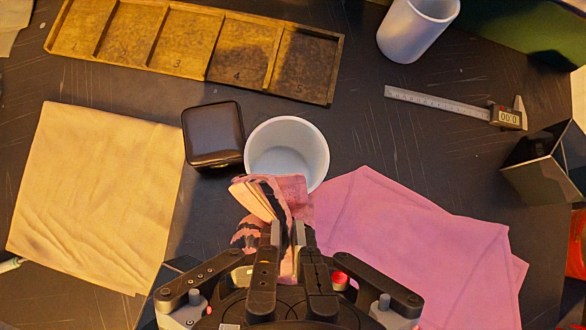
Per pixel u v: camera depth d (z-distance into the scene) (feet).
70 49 1.384
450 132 1.453
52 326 1.186
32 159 1.286
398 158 1.414
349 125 1.426
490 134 1.467
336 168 1.388
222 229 1.315
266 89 1.371
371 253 1.298
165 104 1.391
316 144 1.103
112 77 1.399
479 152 1.446
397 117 1.447
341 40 1.426
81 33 1.402
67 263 1.227
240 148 1.190
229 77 1.403
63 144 1.315
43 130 1.314
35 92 1.363
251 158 1.187
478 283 1.329
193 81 1.417
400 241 1.330
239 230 1.191
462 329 1.287
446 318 1.287
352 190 1.308
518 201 1.417
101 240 1.256
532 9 1.260
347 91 1.453
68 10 1.413
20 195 1.253
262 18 1.422
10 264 1.184
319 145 1.074
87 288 1.230
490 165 1.439
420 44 1.313
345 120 1.428
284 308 0.482
